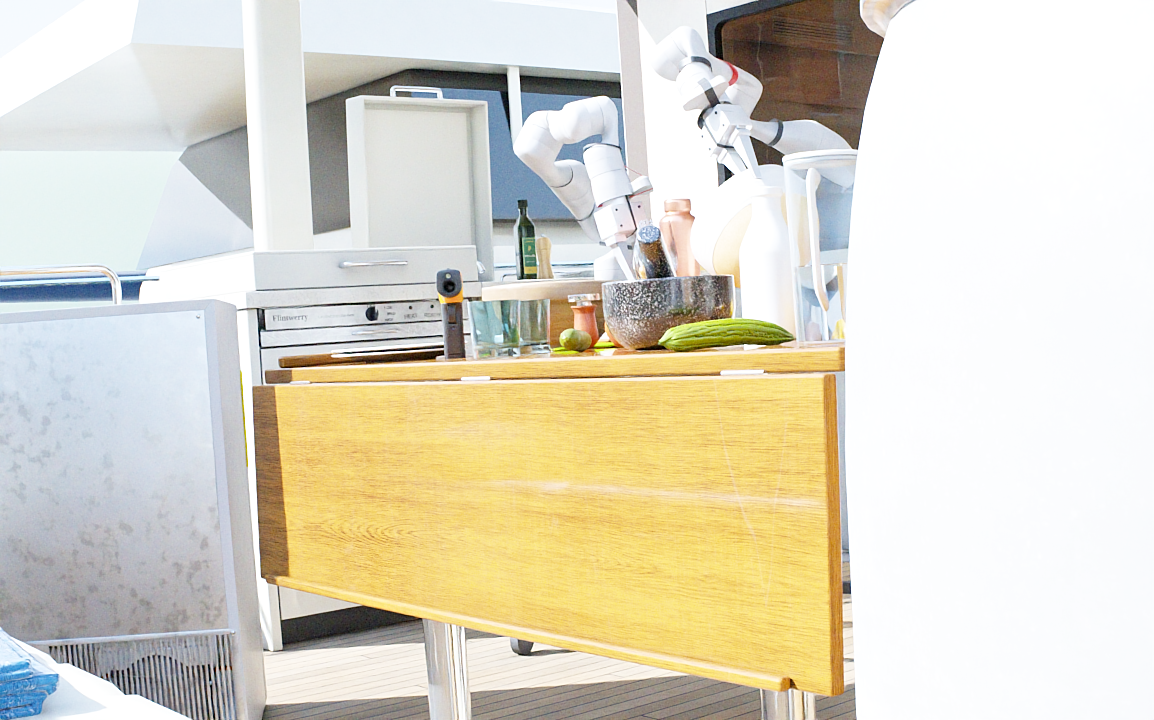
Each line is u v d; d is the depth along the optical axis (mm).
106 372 2589
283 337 3657
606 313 2083
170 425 2607
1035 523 560
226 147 8991
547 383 1988
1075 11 556
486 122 4766
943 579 609
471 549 2143
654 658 1803
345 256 3760
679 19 5087
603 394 1896
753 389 1685
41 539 2576
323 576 2499
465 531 2154
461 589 2167
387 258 3839
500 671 3279
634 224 2760
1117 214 532
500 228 7696
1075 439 544
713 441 1739
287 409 2581
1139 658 526
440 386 2193
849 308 717
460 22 7396
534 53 7639
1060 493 549
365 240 4497
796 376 1633
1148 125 525
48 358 2575
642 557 1846
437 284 2449
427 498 2231
